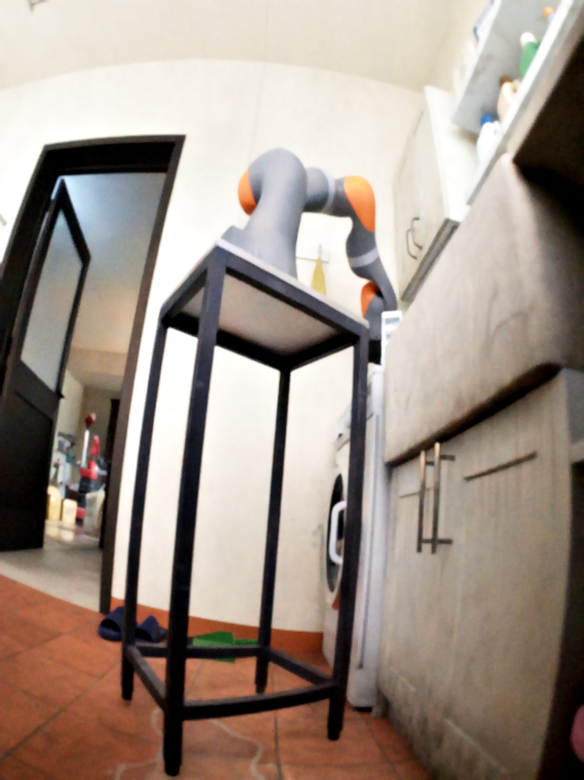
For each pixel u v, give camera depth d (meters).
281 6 1.971
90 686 0.847
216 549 1.668
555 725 0.302
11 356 2.065
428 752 0.643
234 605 1.616
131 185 3.558
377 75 2.338
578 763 0.284
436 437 0.769
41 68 2.240
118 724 0.705
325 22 2.042
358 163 2.174
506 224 0.497
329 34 2.117
